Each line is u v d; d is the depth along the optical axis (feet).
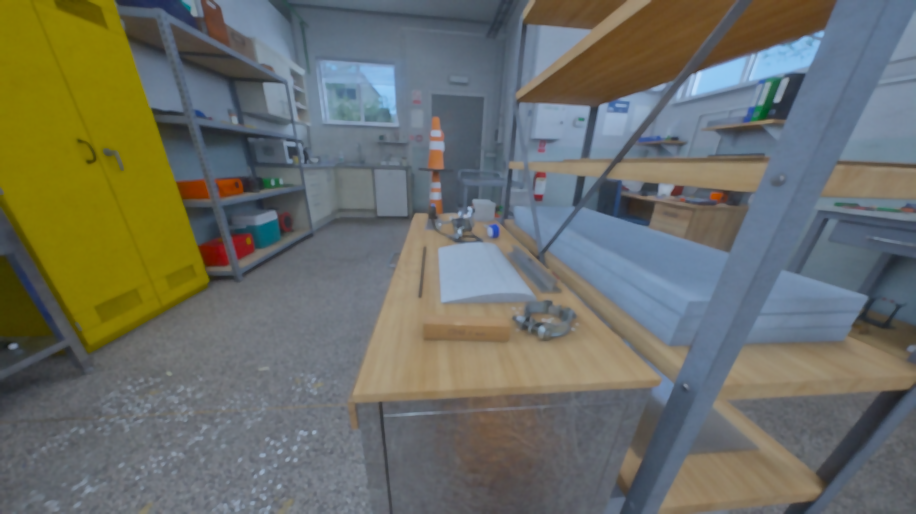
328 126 15.643
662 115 11.160
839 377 1.347
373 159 16.516
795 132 0.919
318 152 16.087
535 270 2.168
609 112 11.212
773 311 1.527
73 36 4.324
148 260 5.453
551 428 1.275
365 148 16.251
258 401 3.818
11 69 3.688
